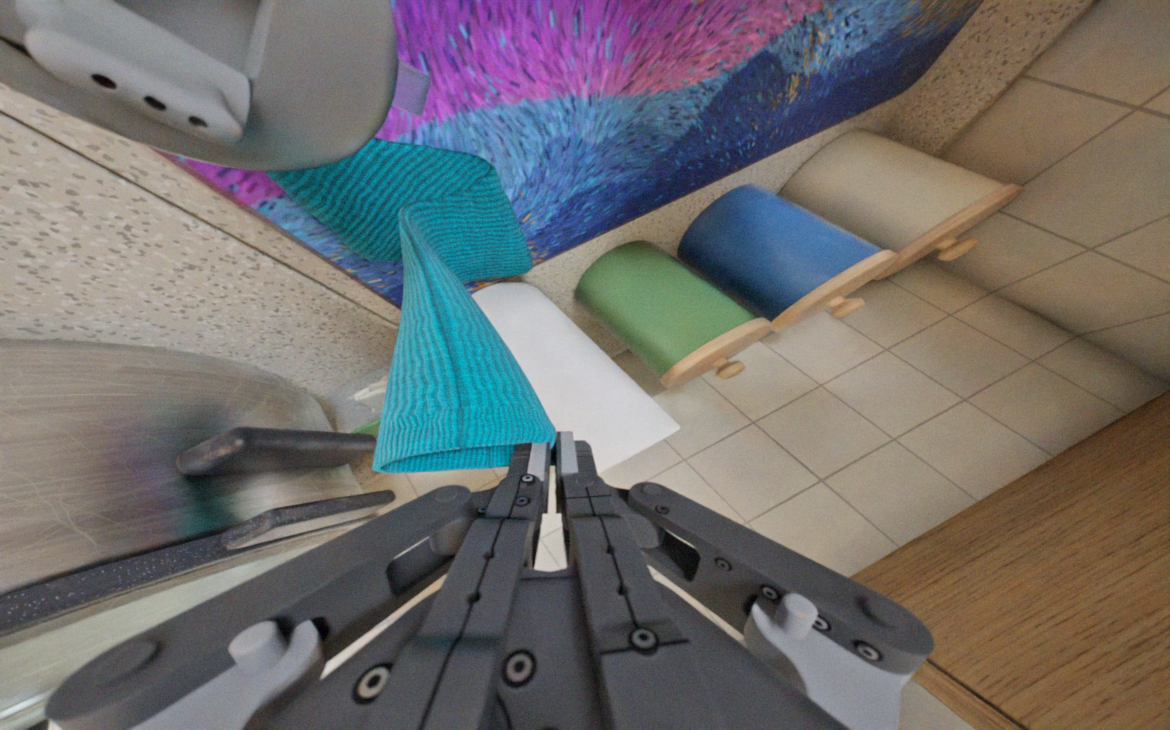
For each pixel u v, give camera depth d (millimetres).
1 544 96
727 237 320
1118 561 211
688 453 386
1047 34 251
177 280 162
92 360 143
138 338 178
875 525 334
